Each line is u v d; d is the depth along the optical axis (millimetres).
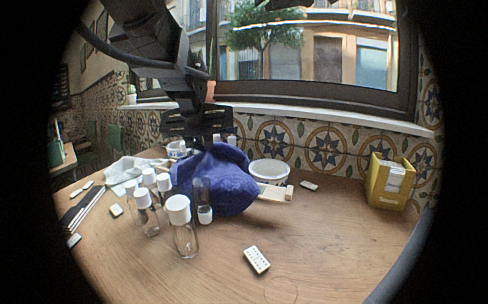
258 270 216
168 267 217
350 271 196
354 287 169
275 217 339
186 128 288
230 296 184
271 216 343
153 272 202
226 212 347
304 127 545
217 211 353
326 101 600
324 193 406
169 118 296
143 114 978
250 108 581
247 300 179
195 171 367
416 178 378
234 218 339
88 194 327
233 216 345
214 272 220
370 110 516
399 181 285
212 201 343
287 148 592
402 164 328
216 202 345
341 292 168
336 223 302
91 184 396
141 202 249
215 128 289
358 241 247
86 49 1494
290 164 601
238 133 670
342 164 510
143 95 1206
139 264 209
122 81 1138
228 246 270
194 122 283
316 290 181
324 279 195
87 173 1877
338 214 326
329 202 369
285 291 188
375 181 315
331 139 510
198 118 275
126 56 95
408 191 268
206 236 290
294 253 250
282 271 220
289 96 673
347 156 496
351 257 219
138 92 1237
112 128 967
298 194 412
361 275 183
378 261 194
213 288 194
